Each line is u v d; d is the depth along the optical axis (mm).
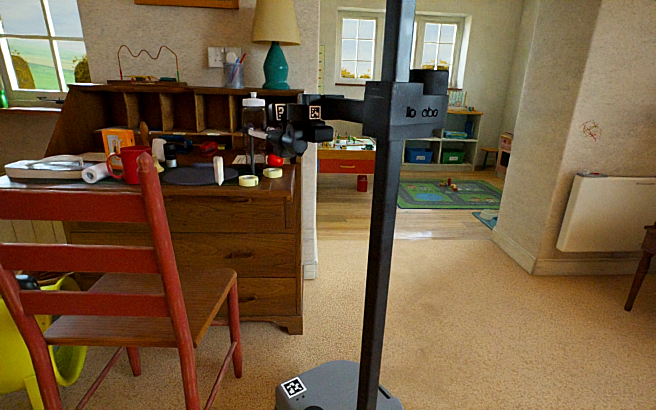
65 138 1278
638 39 1682
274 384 1270
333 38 4312
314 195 1822
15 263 699
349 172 3228
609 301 1847
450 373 1347
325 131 821
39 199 641
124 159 962
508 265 2194
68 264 702
